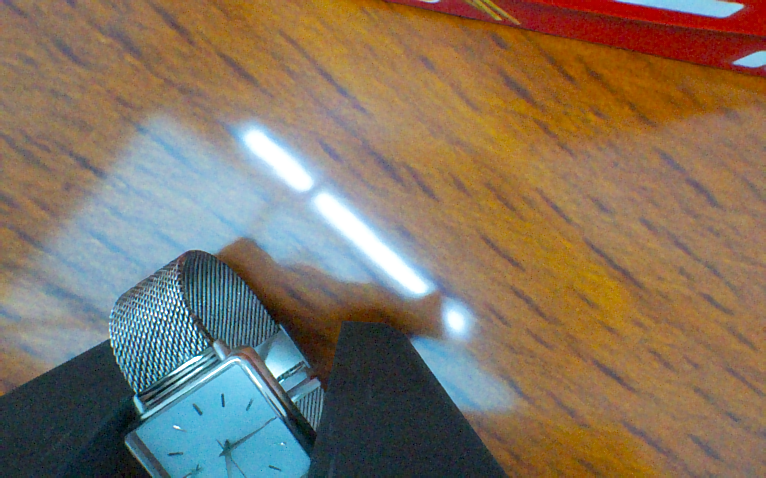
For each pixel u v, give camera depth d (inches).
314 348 4.33
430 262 4.33
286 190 4.17
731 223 4.50
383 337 3.50
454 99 4.19
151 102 4.01
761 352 4.66
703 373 4.64
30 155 3.98
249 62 4.03
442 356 4.42
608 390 4.58
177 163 4.07
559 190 4.35
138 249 4.12
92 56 3.94
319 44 4.06
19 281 4.08
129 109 4.00
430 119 4.19
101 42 3.93
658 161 4.39
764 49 3.76
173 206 4.11
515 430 4.55
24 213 4.02
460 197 4.29
